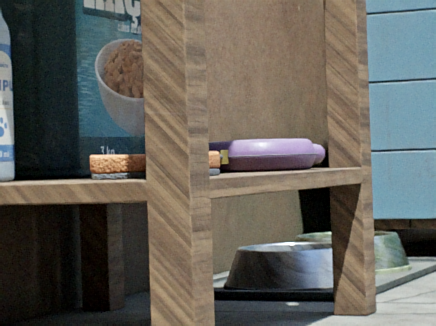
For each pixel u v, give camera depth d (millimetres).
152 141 1015
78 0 1274
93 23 1298
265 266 1668
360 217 1425
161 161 1012
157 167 1013
